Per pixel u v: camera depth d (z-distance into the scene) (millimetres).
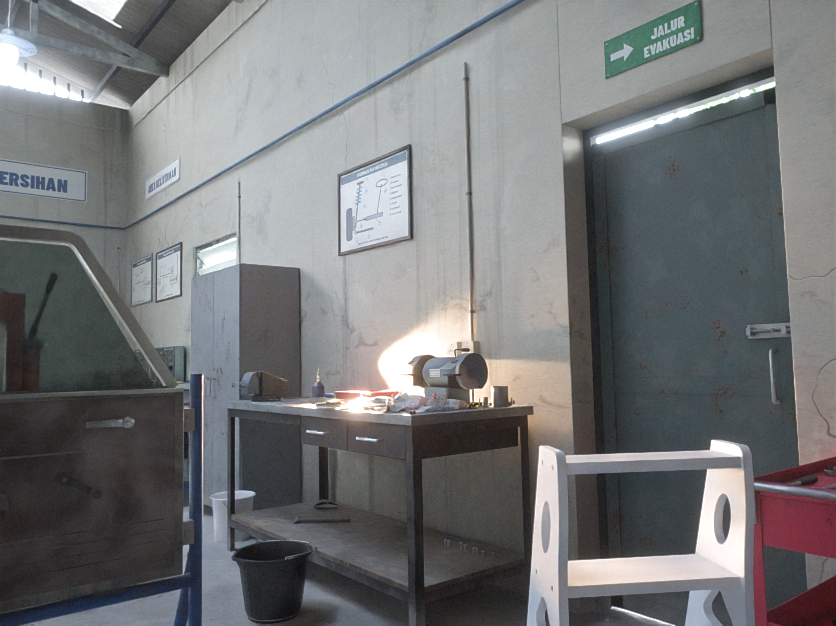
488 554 3019
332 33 4548
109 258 8057
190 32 6647
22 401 1775
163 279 7052
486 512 3262
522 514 3082
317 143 4656
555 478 1179
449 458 3484
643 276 2820
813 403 2144
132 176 8084
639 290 2832
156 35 6807
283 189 5027
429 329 3645
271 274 4634
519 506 3098
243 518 3832
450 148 3560
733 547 1240
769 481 1620
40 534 1770
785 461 2357
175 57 7177
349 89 4357
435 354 3599
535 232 3078
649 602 2739
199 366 4982
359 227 4196
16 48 4648
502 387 2950
